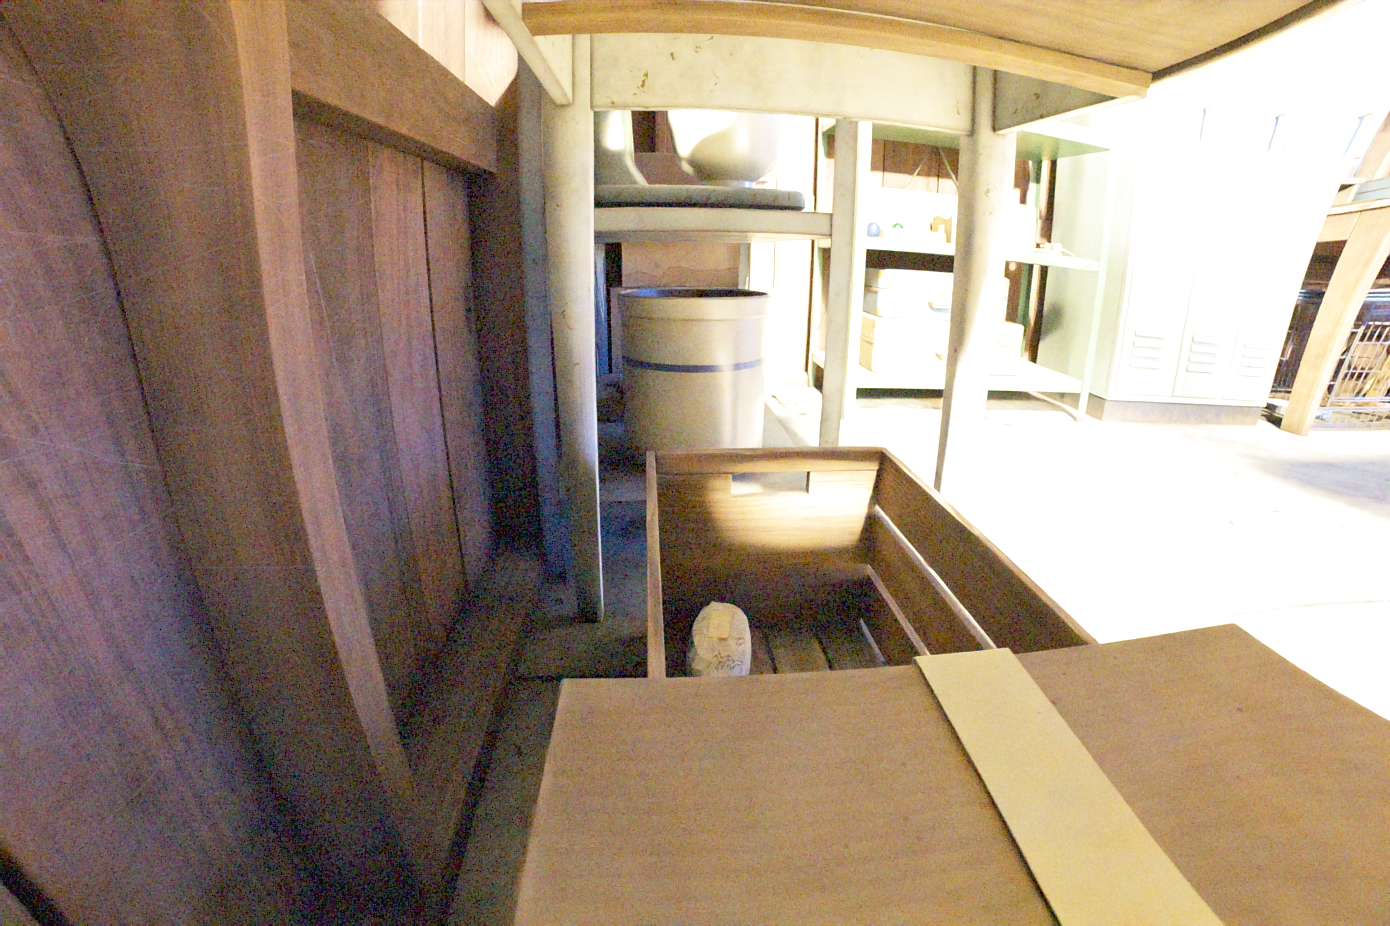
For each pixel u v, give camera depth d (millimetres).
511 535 938
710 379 872
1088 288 1856
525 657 723
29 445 187
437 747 526
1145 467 1405
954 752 192
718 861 157
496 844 471
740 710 216
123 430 228
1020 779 176
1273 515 1104
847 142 711
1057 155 1761
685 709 217
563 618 805
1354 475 1367
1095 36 327
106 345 217
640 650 744
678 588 744
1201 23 292
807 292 2161
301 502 264
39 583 190
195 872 252
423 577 628
